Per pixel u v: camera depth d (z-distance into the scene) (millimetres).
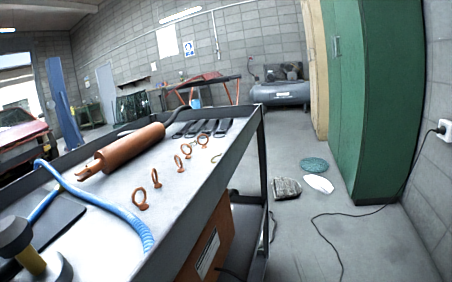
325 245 777
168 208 192
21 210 180
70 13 4075
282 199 1208
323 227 893
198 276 265
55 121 5120
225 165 218
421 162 660
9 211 174
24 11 2652
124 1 4082
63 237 145
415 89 619
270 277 687
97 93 5700
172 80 4522
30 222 147
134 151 341
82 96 6105
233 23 3543
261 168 545
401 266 496
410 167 766
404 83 637
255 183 1453
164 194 220
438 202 488
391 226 722
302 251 784
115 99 5467
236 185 1470
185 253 127
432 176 558
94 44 4985
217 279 369
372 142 801
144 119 590
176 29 3979
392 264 528
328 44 1315
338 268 632
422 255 481
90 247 136
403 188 799
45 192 235
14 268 63
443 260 365
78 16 4516
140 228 149
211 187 179
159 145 407
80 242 141
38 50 4153
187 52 4116
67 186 226
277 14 3191
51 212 181
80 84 5918
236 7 3385
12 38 3079
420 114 644
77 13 4292
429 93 572
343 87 1085
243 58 3771
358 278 546
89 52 5186
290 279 654
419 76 589
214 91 4269
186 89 3789
